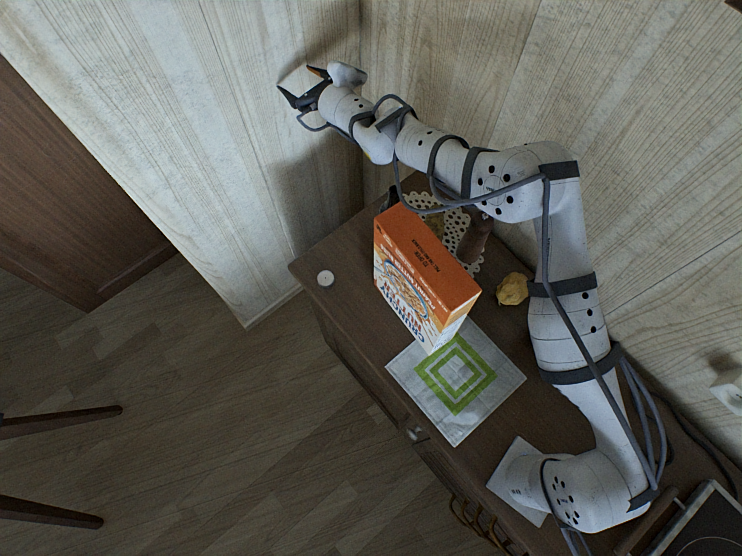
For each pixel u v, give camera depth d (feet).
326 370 5.944
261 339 6.100
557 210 1.901
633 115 2.088
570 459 2.042
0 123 3.435
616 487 1.888
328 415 5.736
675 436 3.024
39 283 4.819
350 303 3.380
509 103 2.667
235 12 2.627
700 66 1.736
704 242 2.204
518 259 3.506
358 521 5.296
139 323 6.189
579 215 1.853
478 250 3.287
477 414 3.082
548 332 1.866
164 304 6.287
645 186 2.276
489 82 2.690
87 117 2.494
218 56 2.776
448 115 3.209
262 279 5.397
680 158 2.035
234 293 5.183
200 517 5.317
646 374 3.248
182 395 5.834
